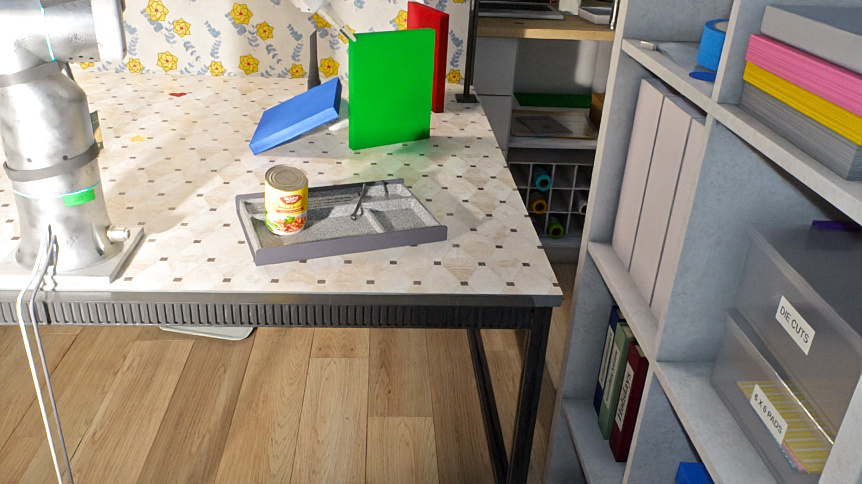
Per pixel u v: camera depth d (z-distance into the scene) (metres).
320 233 1.284
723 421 0.870
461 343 2.289
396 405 2.006
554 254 2.791
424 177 1.572
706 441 0.837
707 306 0.937
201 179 1.502
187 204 1.389
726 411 0.887
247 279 1.147
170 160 1.590
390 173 1.583
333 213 1.347
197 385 2.044
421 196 1.477
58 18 0.978
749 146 0.838
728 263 0.909
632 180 1.180
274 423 1.919
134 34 2.182
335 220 1.334
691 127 0.961
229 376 2.086
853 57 0.607
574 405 1.436
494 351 2.258
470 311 1.122
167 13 2.160
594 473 1.273
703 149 0.842
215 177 1.516
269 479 1.742
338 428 1.913
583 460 1.300
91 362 2.115
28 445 1.806
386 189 1.451
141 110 1.899
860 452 0.559
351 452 1.836
